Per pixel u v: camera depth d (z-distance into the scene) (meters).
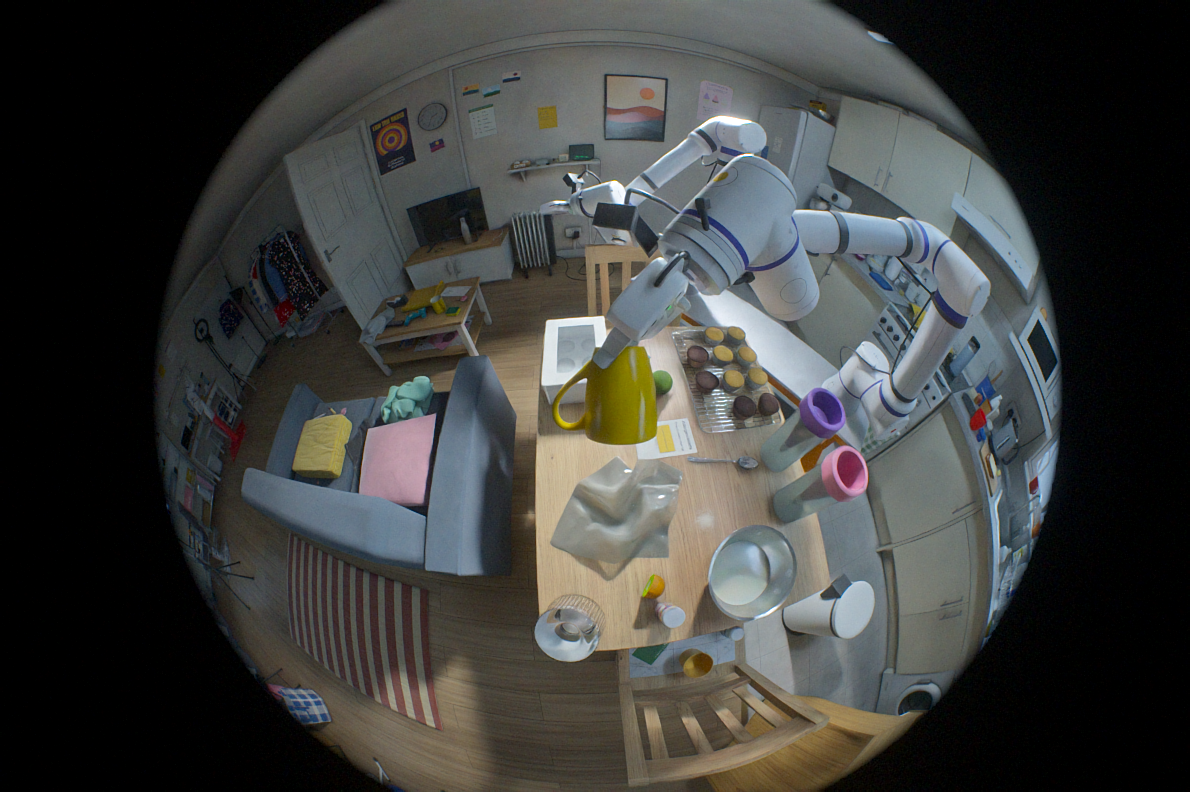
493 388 1.133
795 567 0.414
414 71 0.684
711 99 1.302
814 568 0.477
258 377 1.860
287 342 2.219
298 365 1.922
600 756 0.486
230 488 0.886
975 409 0.505
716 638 0.606
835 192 1.150
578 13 0.456
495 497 1.003
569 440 0.697
